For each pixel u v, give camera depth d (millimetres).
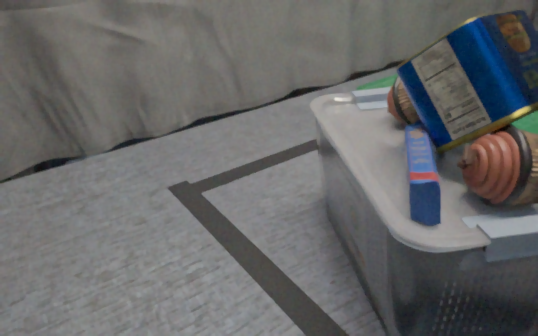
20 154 764
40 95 749
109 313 498
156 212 653
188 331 473
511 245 346
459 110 396
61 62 729
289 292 511
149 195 691
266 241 588
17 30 698
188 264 558
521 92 370
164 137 858
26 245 604
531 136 366
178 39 830
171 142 839
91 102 775
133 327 481
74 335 476
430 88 408
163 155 797
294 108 950
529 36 421
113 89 804
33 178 749
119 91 811
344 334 461
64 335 477
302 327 470
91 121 785
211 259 563
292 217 629
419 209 367
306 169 737
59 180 740
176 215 644
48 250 593
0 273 561
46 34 706
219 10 848
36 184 733
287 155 779
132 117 838
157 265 559
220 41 874
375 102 585
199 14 837
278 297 506
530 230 344
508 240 343
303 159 765
